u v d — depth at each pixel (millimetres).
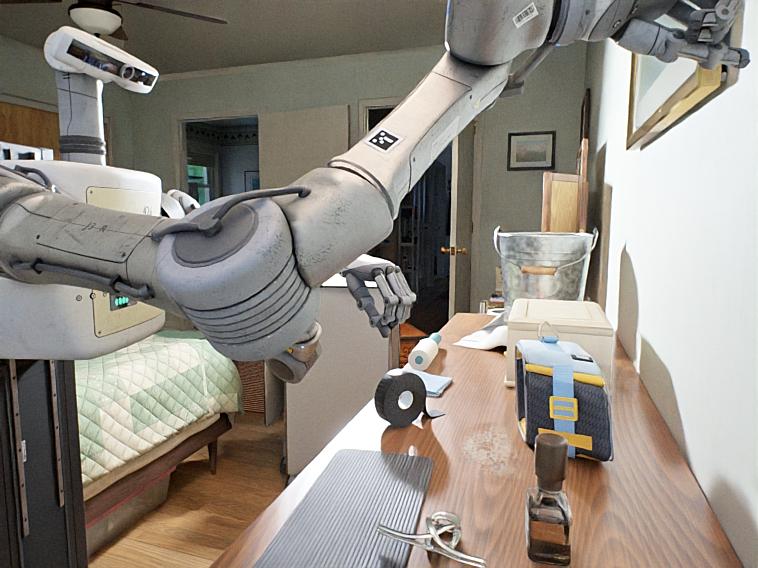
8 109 3947
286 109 4533
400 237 6502
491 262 4101
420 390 811
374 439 753
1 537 808
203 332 397
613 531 534
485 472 657
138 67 813
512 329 970
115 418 1683
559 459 481
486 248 4102
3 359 816
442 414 845
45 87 4207
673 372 790
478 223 4086
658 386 890
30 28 3662
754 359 486
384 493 601
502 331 1241
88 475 1569
